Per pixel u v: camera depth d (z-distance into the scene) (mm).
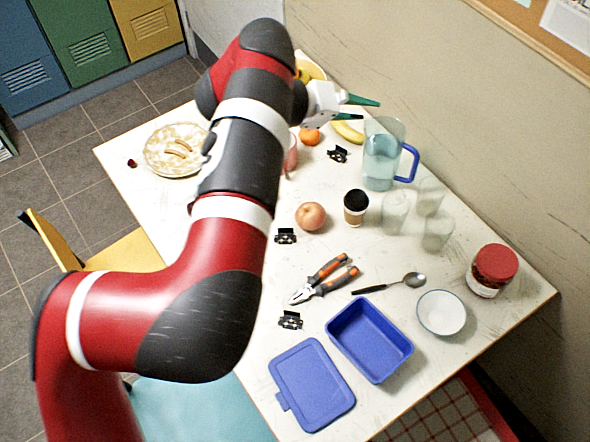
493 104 1184
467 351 1227
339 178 1502
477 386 1466
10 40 2272
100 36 2503
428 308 1271
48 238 1362
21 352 2019
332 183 1493
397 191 1473
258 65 656
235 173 569
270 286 1327
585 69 938
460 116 1298
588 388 1416
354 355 1225
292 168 1514
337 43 1603
